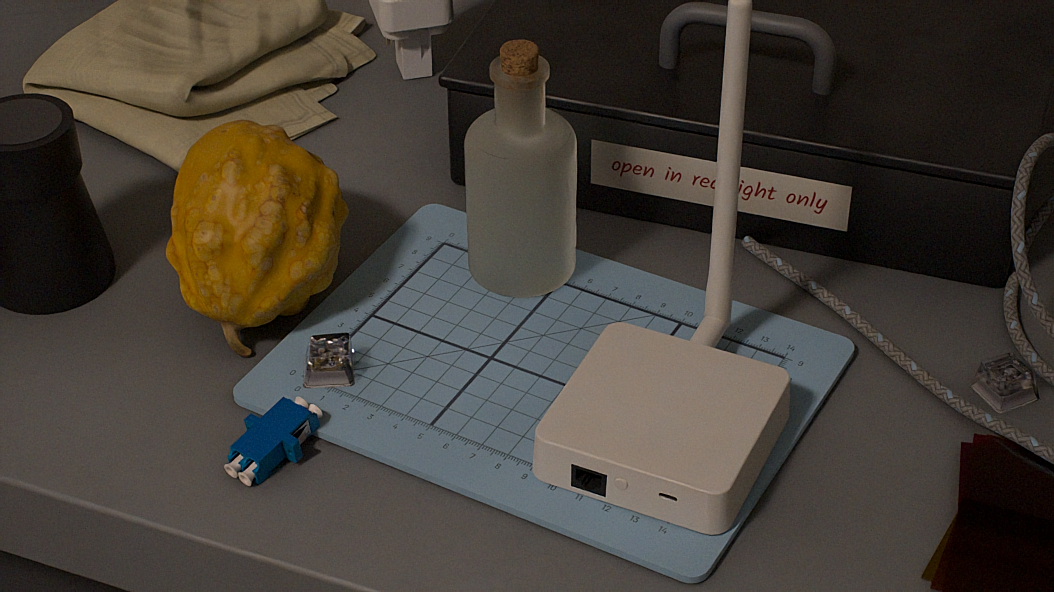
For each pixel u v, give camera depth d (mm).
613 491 585
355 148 759
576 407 599
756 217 697
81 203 668
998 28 729
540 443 589
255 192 635
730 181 604
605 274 685
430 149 758
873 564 573
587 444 585
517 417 623
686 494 572
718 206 611
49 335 666
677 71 706
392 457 608
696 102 688
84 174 746
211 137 650
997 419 613
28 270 665
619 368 614
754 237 703
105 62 768
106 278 685
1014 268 683
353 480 605
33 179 645
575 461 585
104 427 626
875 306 674
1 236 662
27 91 782
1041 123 675
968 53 714
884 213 676
